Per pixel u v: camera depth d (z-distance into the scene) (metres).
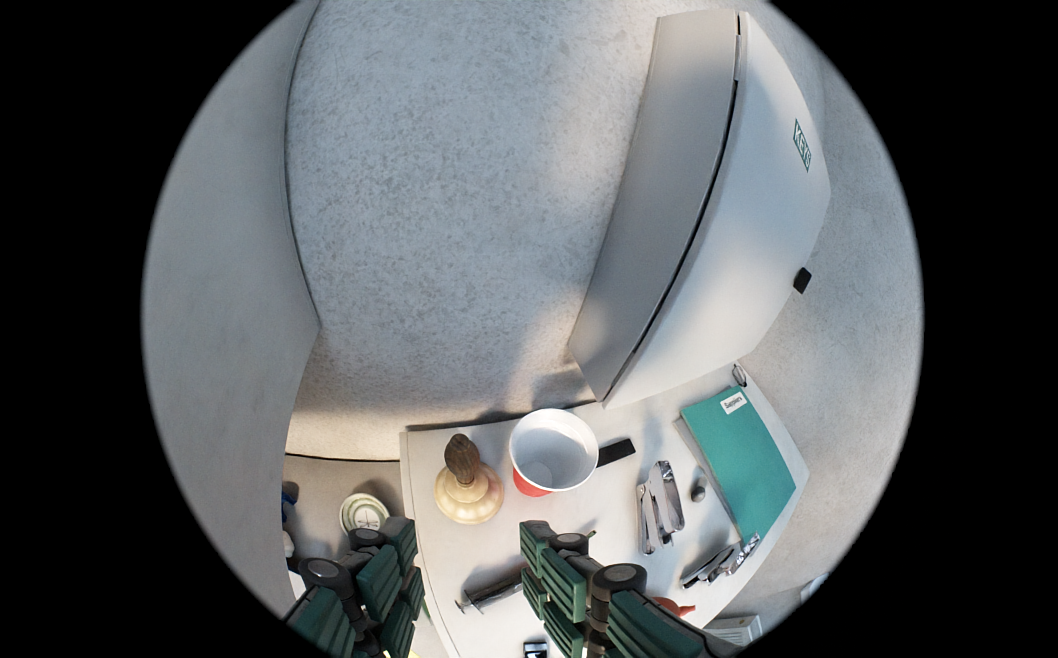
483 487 0.197
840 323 0.222
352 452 0.303
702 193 0.099
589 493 0.250
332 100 0.067
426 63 0.076
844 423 0.167
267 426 0.065
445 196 0.136
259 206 0.061
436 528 0.187
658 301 0.141
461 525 0.197
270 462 0.057
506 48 0.082
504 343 0.236
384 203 0.125
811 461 0.234
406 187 0.124
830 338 0.251
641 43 0.084
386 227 0.135
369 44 0.052
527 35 0.077
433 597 0.117
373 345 0.189
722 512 0.211
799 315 0.342
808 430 0.275
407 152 0.110
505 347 0.240
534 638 0.090
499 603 0.127
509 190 0.146
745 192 0.090
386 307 0.171
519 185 0.146
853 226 0.146
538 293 0.209
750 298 0.174
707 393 0.408
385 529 0.058
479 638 0.082
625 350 0.174
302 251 0.117
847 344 0.198
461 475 0.147
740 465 0.264
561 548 0.059
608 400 0.197
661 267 0.136
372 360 0.199
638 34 0.078
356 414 0.242
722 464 0.270
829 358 0.250
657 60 0.089
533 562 0.064
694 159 0.097
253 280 0.067
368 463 0.322
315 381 0.190
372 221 0.128
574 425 0.222
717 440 0.307
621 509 0.233
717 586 0.109
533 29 0.074
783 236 0.132
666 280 0.133
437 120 0.104
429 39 0.065
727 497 0.222
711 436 0.314
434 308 0.187
